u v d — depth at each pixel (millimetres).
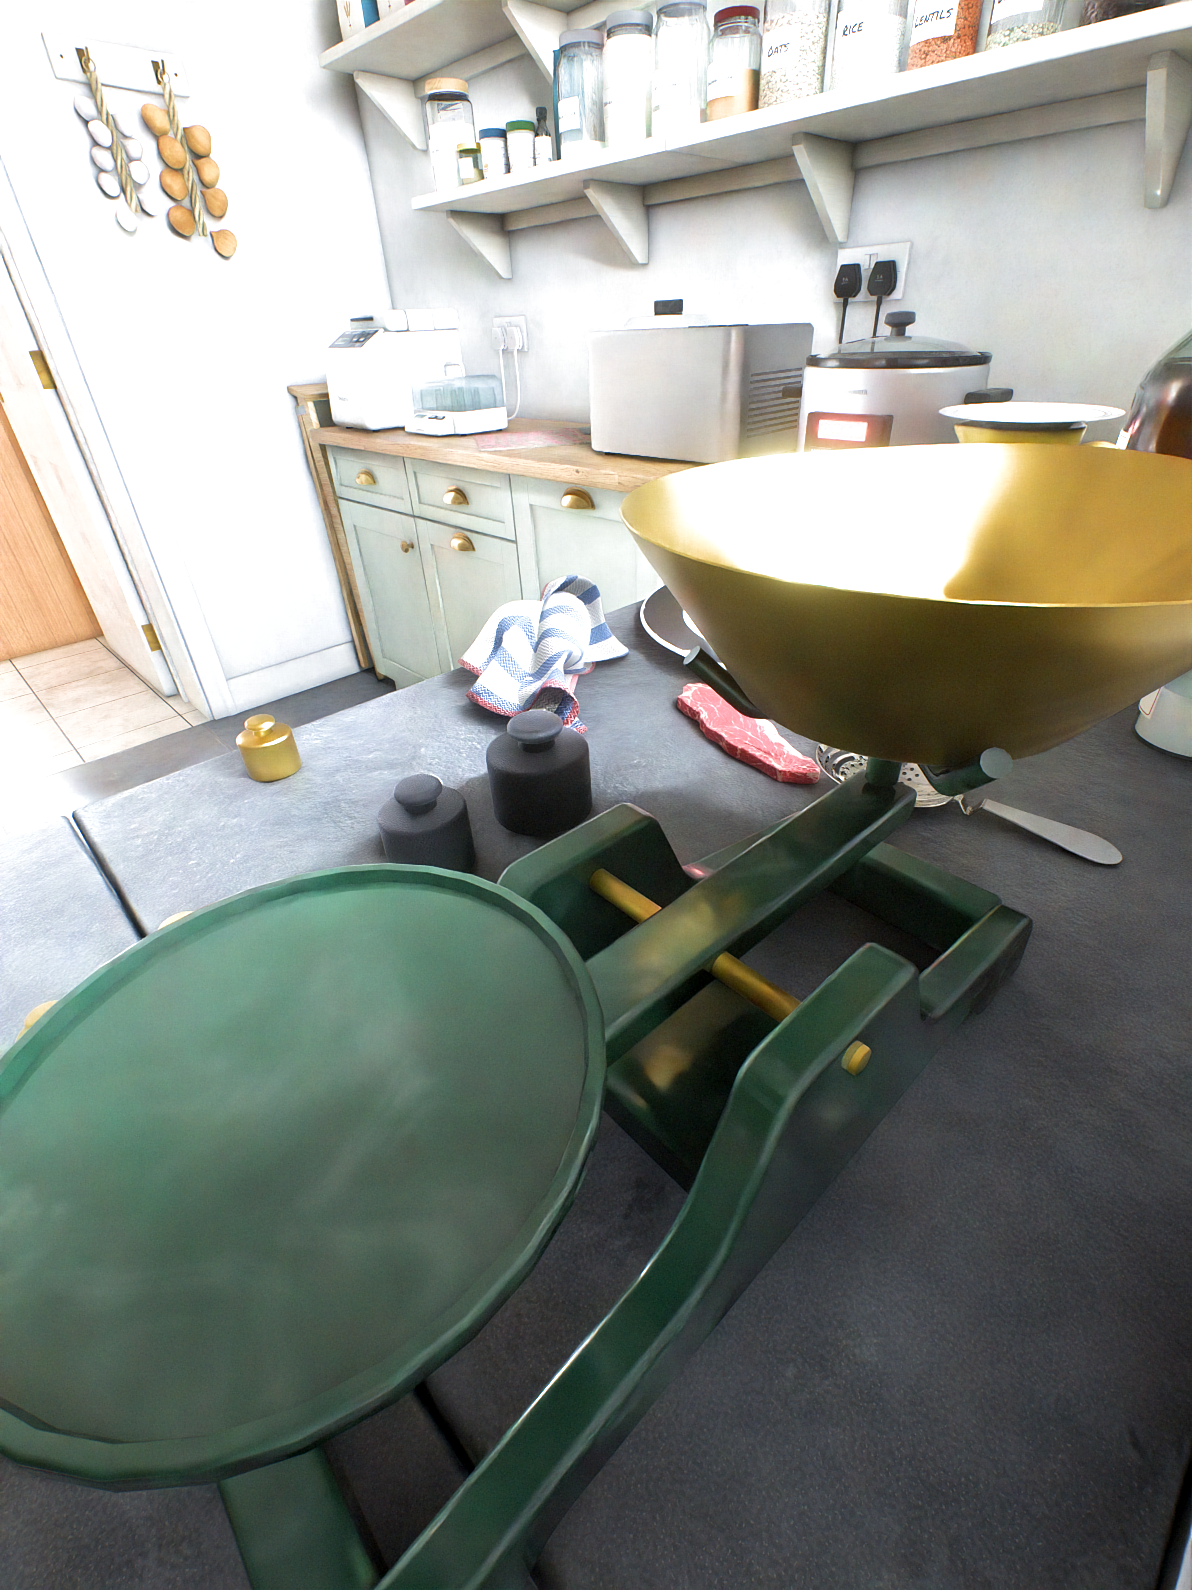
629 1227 224
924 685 162
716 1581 160
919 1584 159
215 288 2101
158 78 1839
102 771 2269
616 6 1495
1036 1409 184
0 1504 175
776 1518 169
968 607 136
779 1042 164
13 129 1707
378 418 1999
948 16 986
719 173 1484
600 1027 129
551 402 2112
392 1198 108
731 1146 163
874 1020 173
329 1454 161
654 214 1644
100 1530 171
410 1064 128
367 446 1960
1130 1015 284
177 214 1923
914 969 184
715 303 1627
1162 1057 268
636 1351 158
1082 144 1101
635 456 1506
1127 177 1081
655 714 515
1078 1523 166
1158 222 1077
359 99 2167
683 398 1322
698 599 183
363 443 1969
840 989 176
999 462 287
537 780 376
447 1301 96
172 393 2122
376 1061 128
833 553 286
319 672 2750
